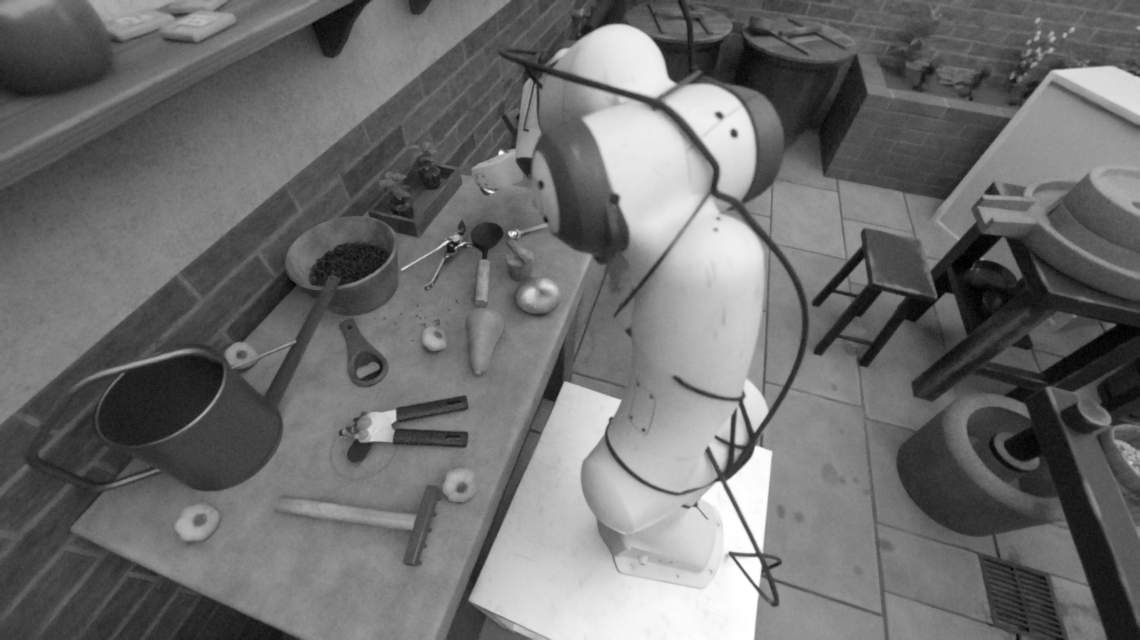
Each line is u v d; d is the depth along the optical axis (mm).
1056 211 1267
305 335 652
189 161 653
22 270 505
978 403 1319
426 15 1091
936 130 2204
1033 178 1861
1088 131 1663
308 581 574
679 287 327
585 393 953
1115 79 1697
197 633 889
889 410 1622
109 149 556
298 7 567
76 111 393
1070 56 2233
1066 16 2128
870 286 1457
